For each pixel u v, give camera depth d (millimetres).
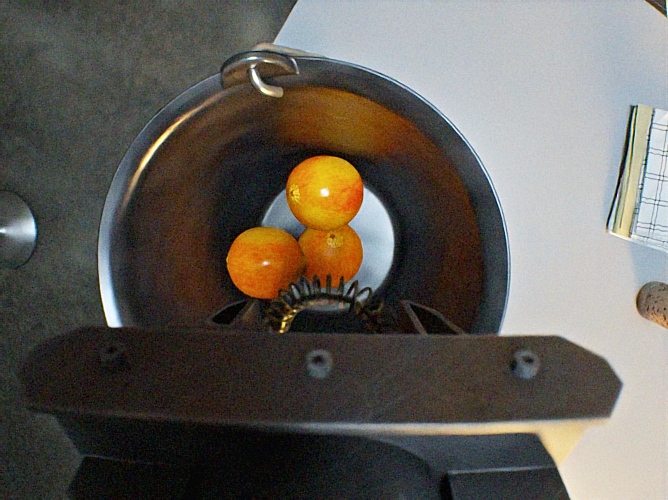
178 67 1255
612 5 450
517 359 64
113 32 1251
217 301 407
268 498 61
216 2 1214
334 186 388
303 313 524
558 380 63
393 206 492
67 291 1410
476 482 78
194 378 63
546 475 78
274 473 65
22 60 1288
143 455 79
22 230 1351
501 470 80
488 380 63
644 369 520
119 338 70
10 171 1356
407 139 284
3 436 1550
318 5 481
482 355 68
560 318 518
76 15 1250
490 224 254
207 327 79
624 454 542
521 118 483
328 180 387
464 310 296
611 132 476
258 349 69
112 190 265
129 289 293
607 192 488
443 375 64
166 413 57
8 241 1354
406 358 68
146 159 266
